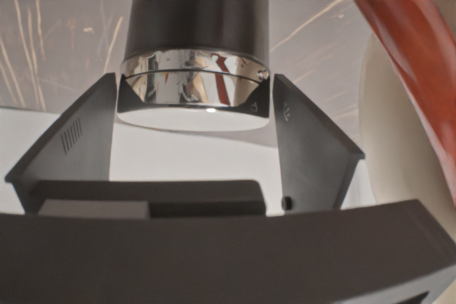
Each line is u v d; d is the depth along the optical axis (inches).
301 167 3.62
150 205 2.01
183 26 3.72
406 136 3.49
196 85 3.66
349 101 15.74
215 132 21.23
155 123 5.18
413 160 3.38
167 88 3.65
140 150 19.11
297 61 11.52
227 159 22.91
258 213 2.19
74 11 7.61
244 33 4.04
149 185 2.16
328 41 10.00
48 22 7.85
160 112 3.86
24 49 9.03
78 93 13.50
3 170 13.58
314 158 3.21
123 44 9.80
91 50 9.91
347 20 8.68
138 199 2.00
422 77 1.99
